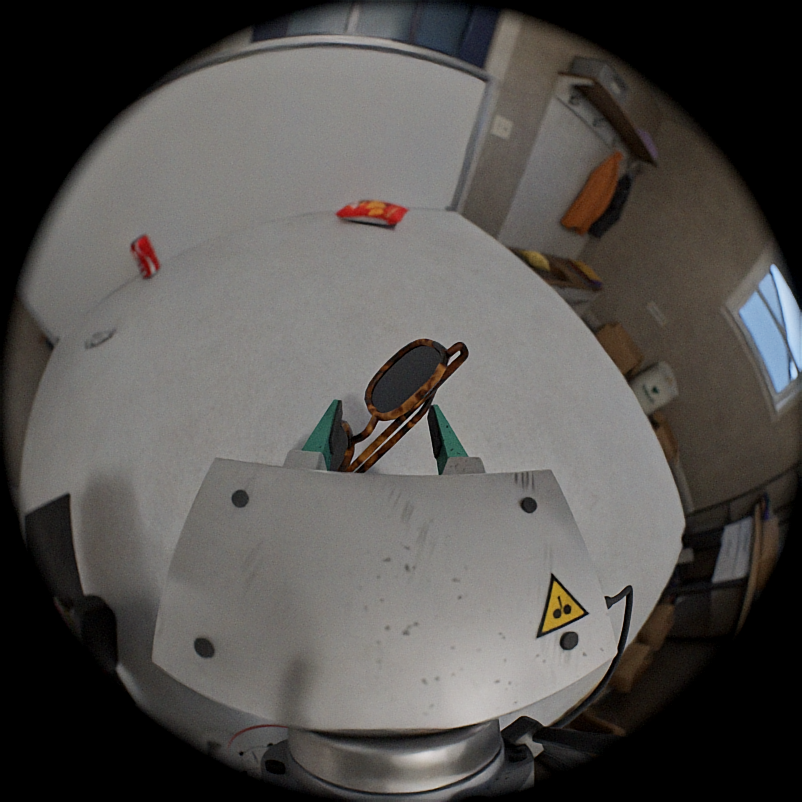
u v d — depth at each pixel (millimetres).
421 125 350
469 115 326
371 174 466
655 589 153
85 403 151
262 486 65
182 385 217
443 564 54
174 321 263
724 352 594
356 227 468
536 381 304
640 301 1266
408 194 562
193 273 330
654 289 1089
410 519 65
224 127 166
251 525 54
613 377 357
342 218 496
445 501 71
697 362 876
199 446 190
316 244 405
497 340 330
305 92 176
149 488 150
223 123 154
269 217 459
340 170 424
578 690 82
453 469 95
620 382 356
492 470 232
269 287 321
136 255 242
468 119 340
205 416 207
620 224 1105
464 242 506
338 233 441
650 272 1061
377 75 178
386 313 320
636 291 1268
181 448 183
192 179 236
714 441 758
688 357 954
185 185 236
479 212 1017
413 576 51
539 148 630
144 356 222
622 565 182
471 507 69
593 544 198
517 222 1116
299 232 433
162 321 259
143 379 206
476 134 382
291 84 140
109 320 239
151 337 240
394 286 355
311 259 372
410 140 391
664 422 1222
